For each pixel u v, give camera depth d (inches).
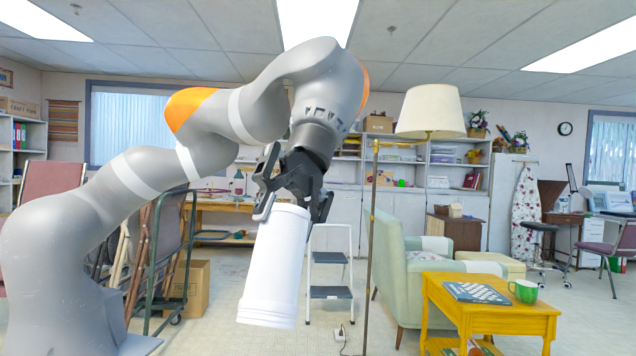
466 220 113.20
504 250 141.08
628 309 98.62
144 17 85.50
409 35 88.68
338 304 91.75
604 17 73.85
